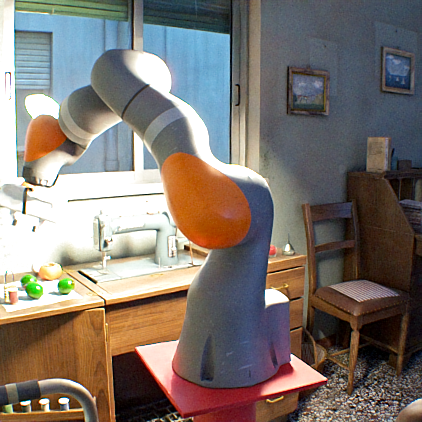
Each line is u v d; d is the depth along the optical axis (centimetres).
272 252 198.2
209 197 95.8
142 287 166.3
